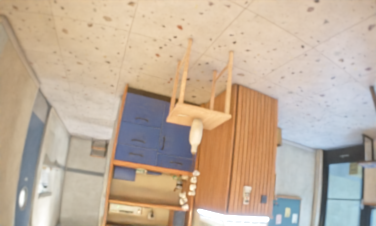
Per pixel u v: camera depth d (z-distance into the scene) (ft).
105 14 4.190
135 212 7.662
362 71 4.810
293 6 3.444
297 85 6.349
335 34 3.859
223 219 6.484
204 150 8.281
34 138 9.082
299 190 12.409
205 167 7.973
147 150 7.858
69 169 18.447
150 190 8.982
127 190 8.617
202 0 3.701
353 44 3.971
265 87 6.858
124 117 7.609
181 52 5.573
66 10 3.962
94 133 16.431
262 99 7.249
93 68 6.676
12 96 5.689
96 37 5.036
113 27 4.651
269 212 7.001
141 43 5.282
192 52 5.525
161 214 9.082
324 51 4.510
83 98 9.393
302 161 12.684
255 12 3.819
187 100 8.768
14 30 4.405
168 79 7.173
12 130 6.240
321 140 11.350
